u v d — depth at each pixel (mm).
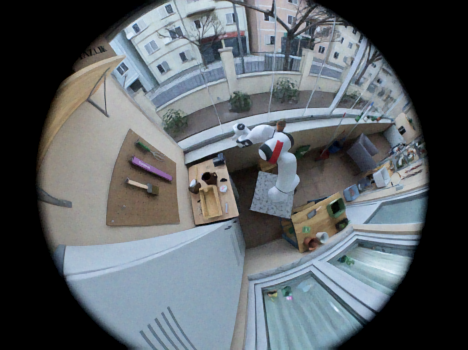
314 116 1031
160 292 96
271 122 1090
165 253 165
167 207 661
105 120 238
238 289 449
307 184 1708
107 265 52
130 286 58
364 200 898
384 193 520
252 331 169
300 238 838
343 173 1571
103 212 214
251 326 204
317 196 1589
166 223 609
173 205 739
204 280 236
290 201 905
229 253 587
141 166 476
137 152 479
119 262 74
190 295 152
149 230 444
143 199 465
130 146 423
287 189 560
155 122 691
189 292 156
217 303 214
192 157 1178
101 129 224
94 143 195
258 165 1859
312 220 869
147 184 508
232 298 324
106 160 268
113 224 239
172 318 69
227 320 183
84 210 129
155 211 532
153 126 682
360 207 902
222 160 1075
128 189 376
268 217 1671
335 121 1001
